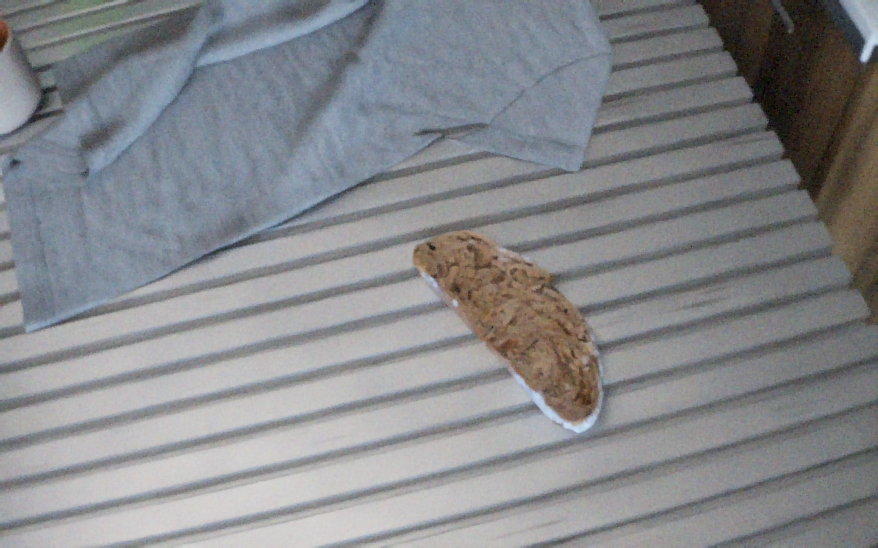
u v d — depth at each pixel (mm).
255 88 778
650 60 782
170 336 659
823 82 893
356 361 645
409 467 600
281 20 799
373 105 758
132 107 759
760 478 583
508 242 686
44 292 681
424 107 756
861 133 874
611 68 772
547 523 576
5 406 644
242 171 731
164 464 608
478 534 575
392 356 651
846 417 613
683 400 614
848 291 651
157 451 620
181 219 710
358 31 805
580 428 598
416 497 589
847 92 850
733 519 570
